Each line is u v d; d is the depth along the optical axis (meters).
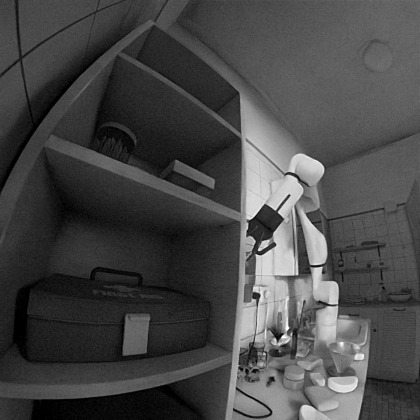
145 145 0.443
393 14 0.477
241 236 0.313
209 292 0.328
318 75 1.186
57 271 0.295
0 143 0.099
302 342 0.642
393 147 1.653
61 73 0.150
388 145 1.688
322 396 0.255
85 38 0.148
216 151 0.453
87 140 0.332
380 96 1.148
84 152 0.161
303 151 2.129
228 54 1.157
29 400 0.121
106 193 0.242
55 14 0.073
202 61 0.383
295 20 0.801
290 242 0.889
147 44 0.331
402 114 1.213
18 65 0.074
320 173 0.409
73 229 0.341
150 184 0.212
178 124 0.368
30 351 0.100
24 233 0.140
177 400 0.239
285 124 1.801
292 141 1.840
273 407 0.268
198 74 0.422
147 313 0.206
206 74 0.421
